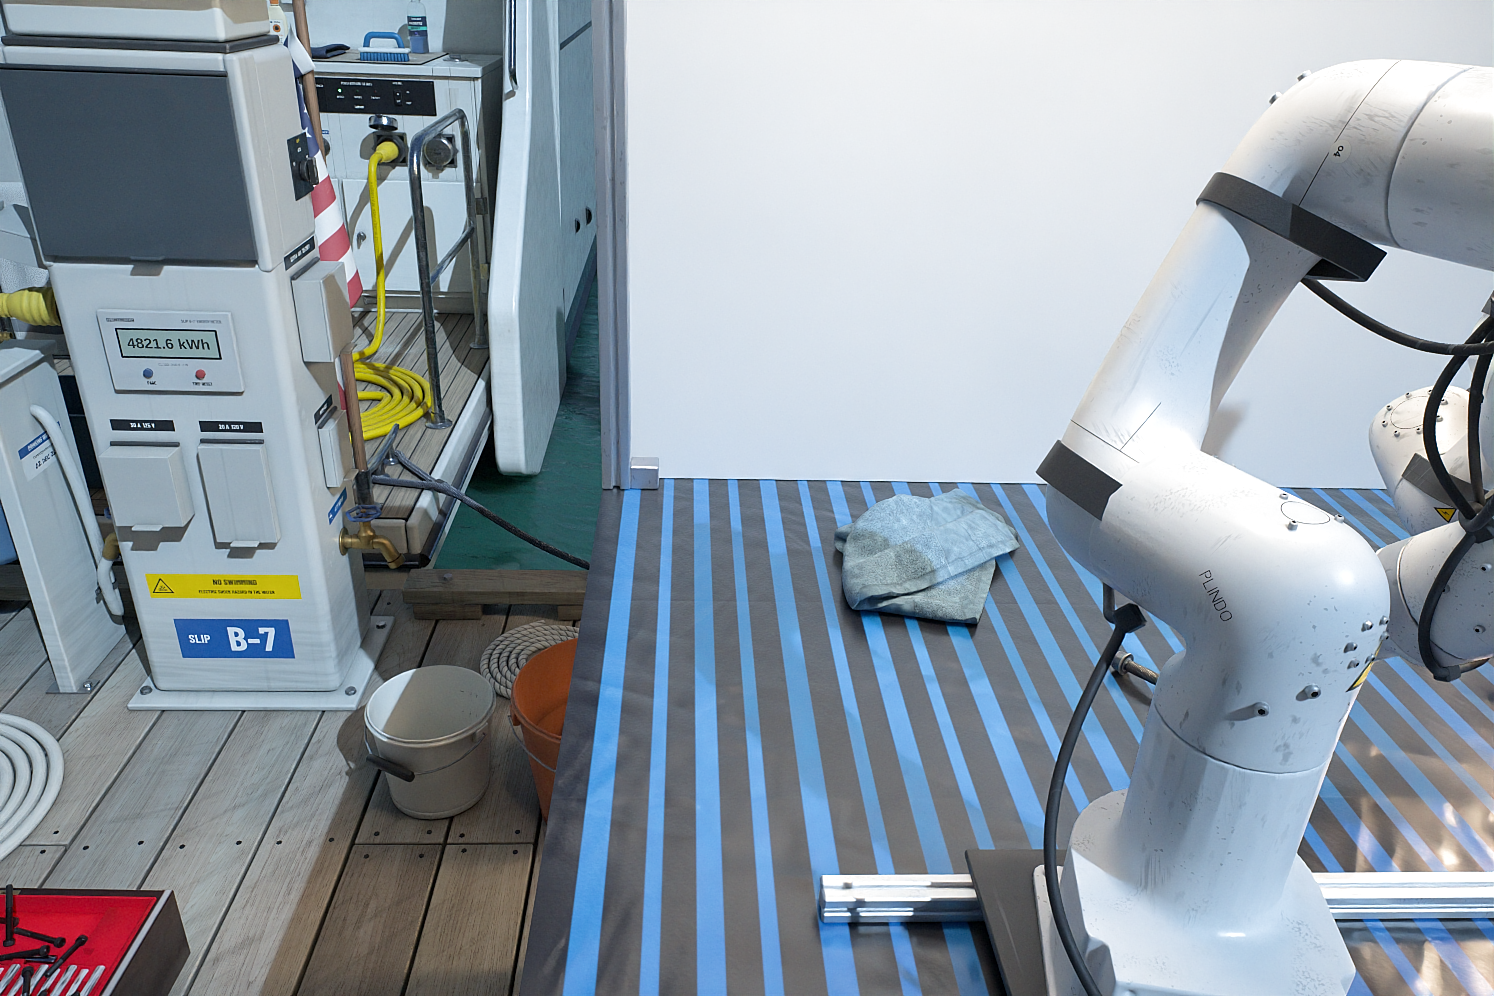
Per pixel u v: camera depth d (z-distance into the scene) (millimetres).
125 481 1705
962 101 1003
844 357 1114
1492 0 983
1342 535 442
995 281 1083
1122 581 508
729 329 1095
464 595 2202
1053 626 932
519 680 1668
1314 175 486
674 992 588
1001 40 981
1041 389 1139
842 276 1075
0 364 1756
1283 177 495
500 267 3384
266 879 1597
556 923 626
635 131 1003
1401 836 716
